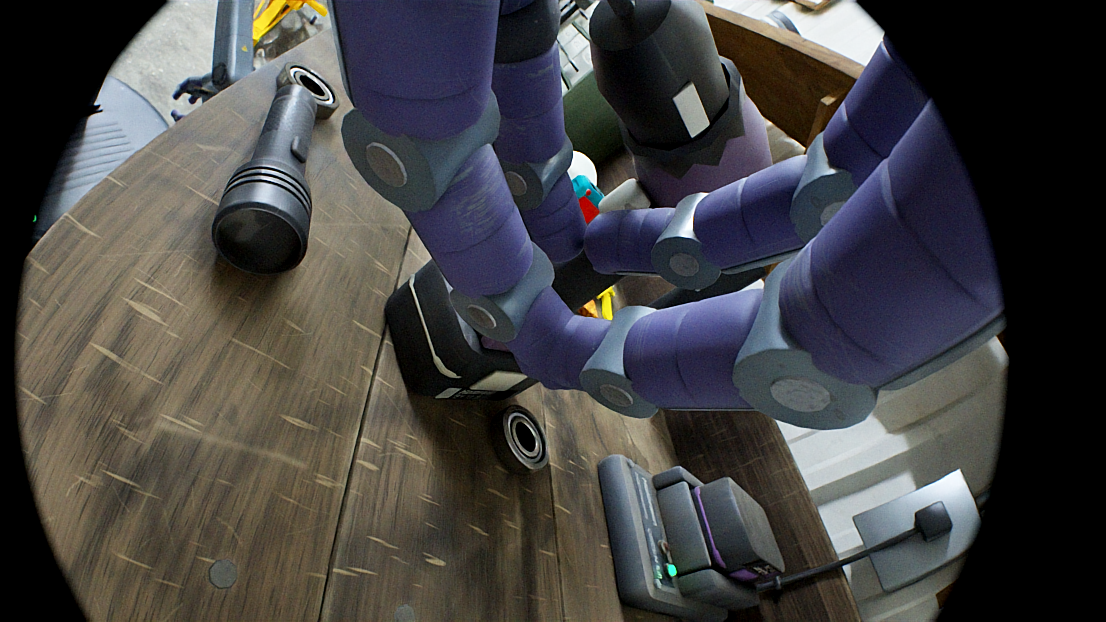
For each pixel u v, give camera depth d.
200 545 0.140
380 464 0.219
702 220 0.105
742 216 0.096
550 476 0.337
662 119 0.147
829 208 0.080
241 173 0.195
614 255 0.128
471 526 0.246
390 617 0.182
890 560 0.362
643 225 0.120
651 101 0.137
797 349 0.057
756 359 0.063
